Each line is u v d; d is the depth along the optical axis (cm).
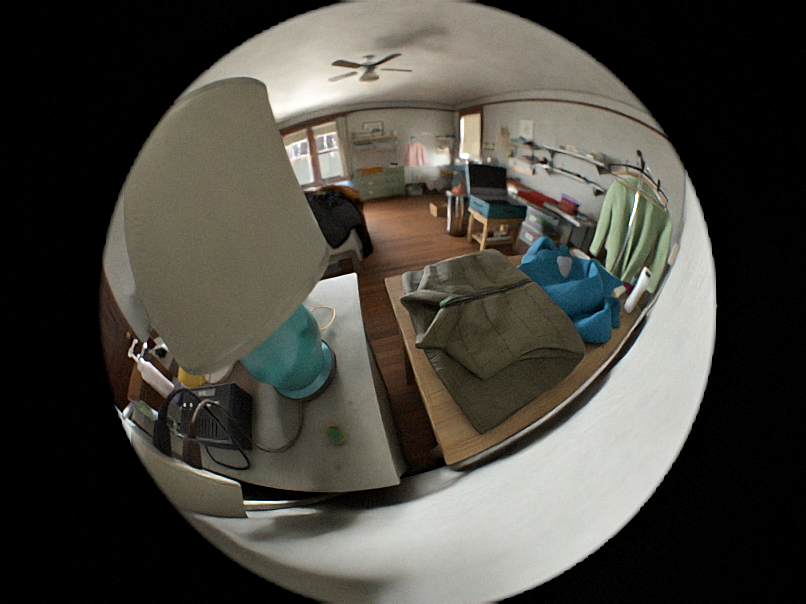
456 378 33.6
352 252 181.1
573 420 19.0
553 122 126.3
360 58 80.3
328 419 24.4
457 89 193.0
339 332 36.4
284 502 12.6
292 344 20.1
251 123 5.8
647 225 39.8
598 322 34.7
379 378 73.9
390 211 346.7
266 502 10.0
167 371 21.4
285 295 12.3
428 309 44.0
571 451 9.0
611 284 41.1
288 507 12.4
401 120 318.7
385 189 392.3
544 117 133.6
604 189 113.4
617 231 64.9
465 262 50.9
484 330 35.3
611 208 65.0
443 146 372.5
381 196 401.8
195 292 6.7
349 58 75.4
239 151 6.1
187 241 5.4
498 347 32.7
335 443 21.7
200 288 6.9
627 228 57.3
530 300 38.8
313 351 23.5
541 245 60.1
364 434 23.0
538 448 17.8
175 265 5.1
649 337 14.6
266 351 17.9
